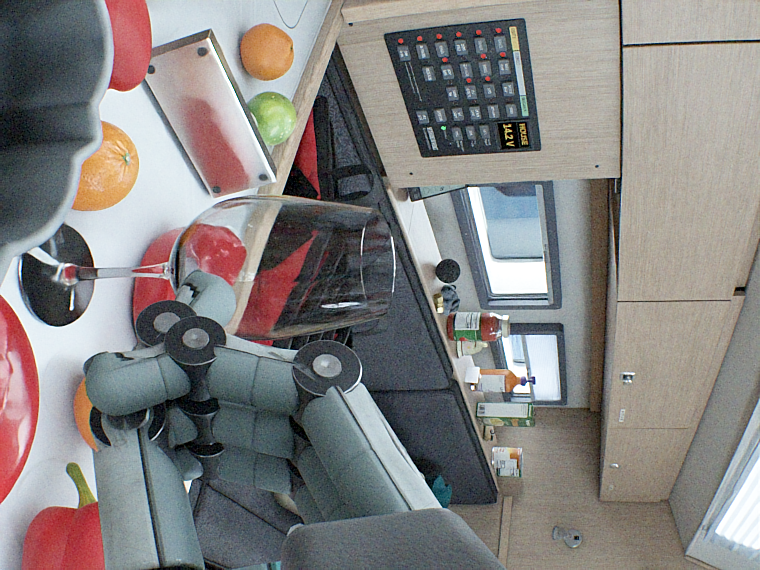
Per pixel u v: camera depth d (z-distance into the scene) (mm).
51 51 322
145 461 131
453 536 54
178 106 511
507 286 2150
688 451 1980
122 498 125
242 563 1481
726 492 1698
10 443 314
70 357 420
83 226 434
